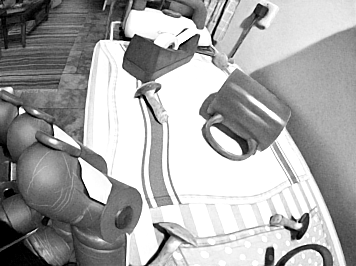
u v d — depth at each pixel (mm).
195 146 247
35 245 57
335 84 305
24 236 66
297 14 364
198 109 299
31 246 55
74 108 1323
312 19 326
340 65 285
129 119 237
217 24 636
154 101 249
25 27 1392
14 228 61
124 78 287
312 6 314
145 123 243
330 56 305
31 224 70
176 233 134
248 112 236
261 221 206
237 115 243
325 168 333
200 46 511
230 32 627
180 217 181
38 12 1700
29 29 1543
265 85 503
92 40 2047
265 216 212
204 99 321
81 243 51
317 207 250
